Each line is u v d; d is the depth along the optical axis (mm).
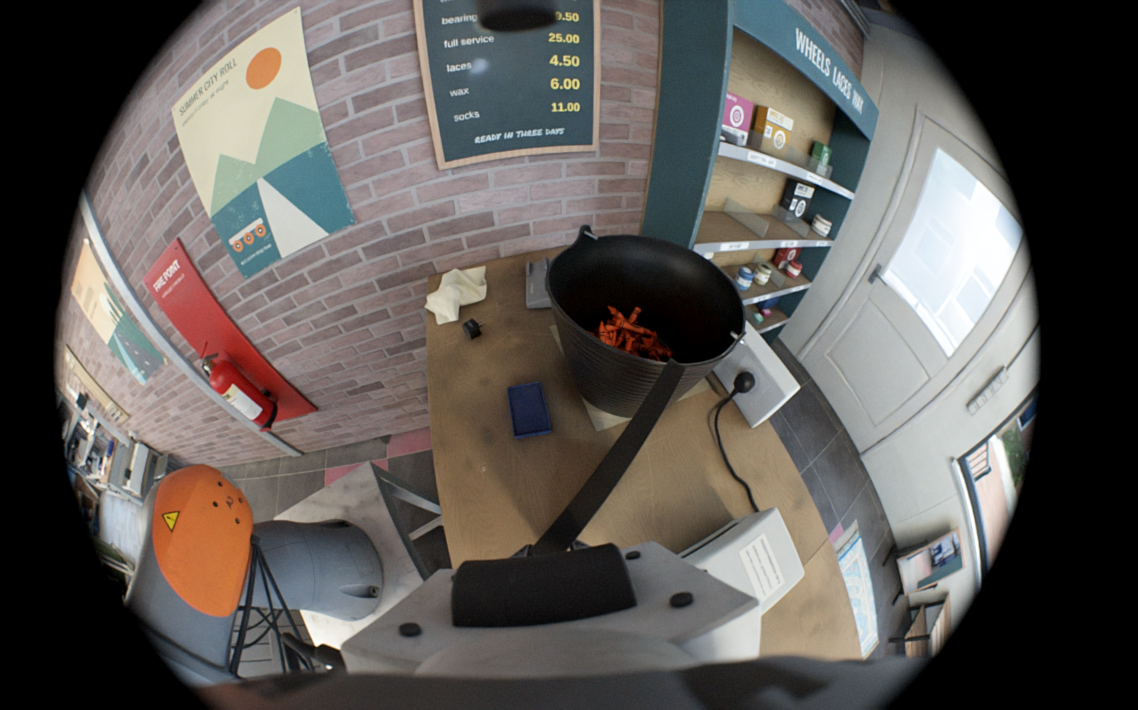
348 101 373
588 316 621
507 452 476
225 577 79
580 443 483
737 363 485
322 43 213
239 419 908
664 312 586
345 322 852
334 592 261
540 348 628
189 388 631
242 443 1078
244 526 147
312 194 502
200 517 90
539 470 453
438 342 652
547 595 54
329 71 284
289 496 1142
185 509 76
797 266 1124
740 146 516
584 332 341
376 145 495
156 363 417
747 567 221
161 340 389
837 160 683
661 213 793
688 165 594
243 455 1163
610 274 572
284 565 208
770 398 409
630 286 590
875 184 634
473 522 394
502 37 364
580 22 356
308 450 1355
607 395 439
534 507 412
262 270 568
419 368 1154
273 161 373
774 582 196
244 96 184
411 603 58
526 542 374
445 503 414
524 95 504
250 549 142
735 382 462
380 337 962
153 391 457
